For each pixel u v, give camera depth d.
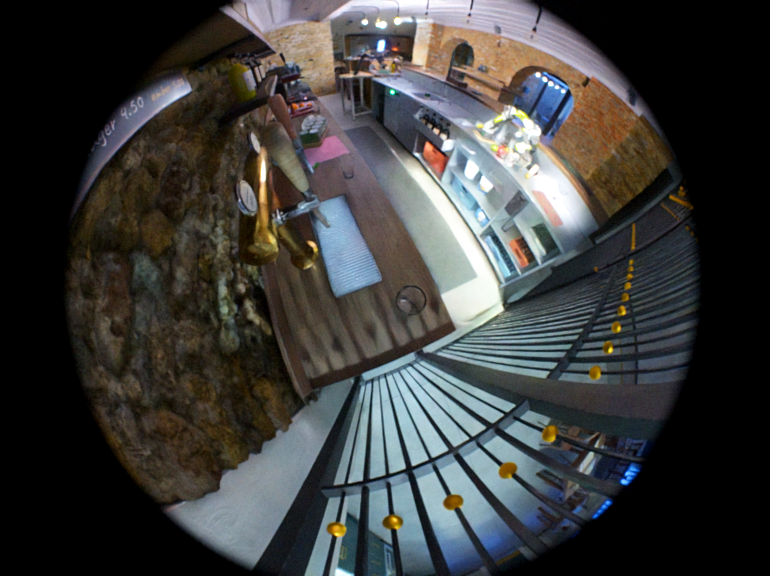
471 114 1.255
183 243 0.238
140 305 0.103
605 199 1.024
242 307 0.445
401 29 2.668
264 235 0.268
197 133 0.244
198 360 0.207
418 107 1.382
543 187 0.959
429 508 0.857
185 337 0.190
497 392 0.388
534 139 0.616
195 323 0.240
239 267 0.469
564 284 0.830
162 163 0.131
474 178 1.513
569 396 0.170
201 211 0.317
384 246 0.705
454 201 1.779
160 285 0.156
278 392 0.415
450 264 1.670
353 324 0.615
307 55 1.712
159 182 0.139
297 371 0.504
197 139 0.248
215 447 0.129
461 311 1.546
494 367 1.393
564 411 0.157
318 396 0.663
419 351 1.432
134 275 0.099
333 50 4.673
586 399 0.128
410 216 1.813
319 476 0.238
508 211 1.086
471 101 1.166
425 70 1.442
